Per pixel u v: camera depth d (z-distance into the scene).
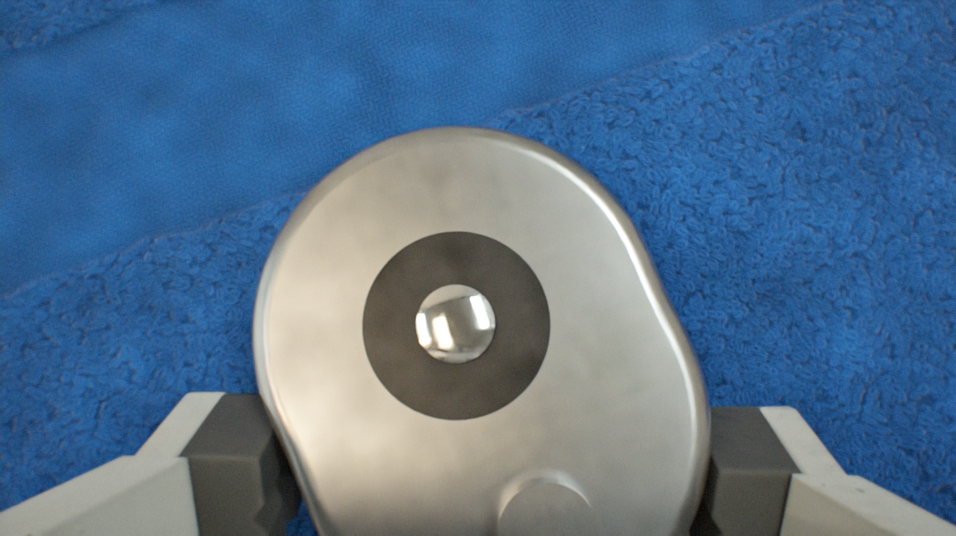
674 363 0.080
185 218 0.120
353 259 0.082
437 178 0.083
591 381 0.080
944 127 0.120
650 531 0.077
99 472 0.076
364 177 0.083
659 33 0.122
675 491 0.078
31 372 0.117
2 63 0.123
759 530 0.082
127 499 0.074
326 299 0.082
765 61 0.121
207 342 0.117
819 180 0.119
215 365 0.117
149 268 0.119
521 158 0.083
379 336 0.080
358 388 0.080
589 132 0.120
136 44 0.123
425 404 0.079
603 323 0.080
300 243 0.083
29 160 0.121
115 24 0.124
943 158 0.119
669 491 0.078
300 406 0.080
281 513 0.090
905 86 0.121
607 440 0.079
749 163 0.119
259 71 0.122
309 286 0.082
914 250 0.117
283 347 0.081
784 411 0.091
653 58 0.122
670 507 0.077
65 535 0.069
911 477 0.113
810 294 0.117
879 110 0.120
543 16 0.123
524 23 0.123
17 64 0.123
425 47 0.122
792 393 0.115
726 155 0.120
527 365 0.079
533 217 0.082
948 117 0.120
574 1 0.123
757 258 0.118
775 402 0.115
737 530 0.082
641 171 0.120
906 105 0.120
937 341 0.116
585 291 0.081
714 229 0.118
